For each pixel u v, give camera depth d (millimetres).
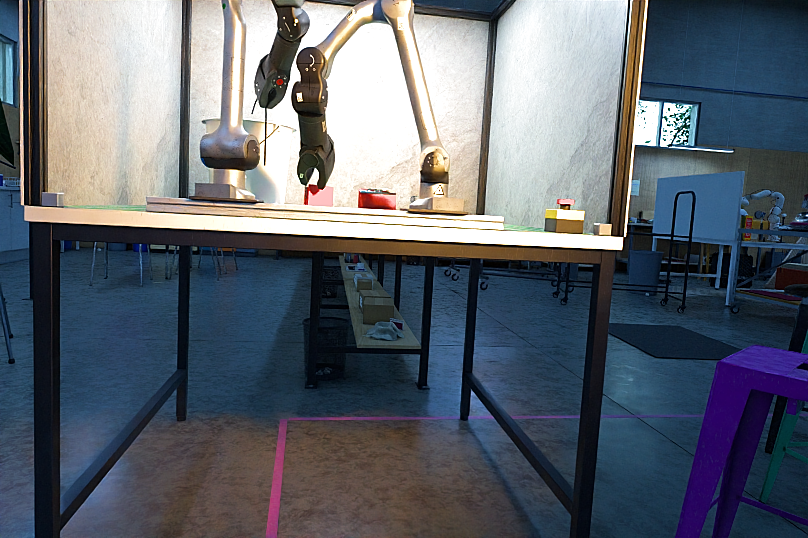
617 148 1230
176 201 1106
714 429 1174
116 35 1469
